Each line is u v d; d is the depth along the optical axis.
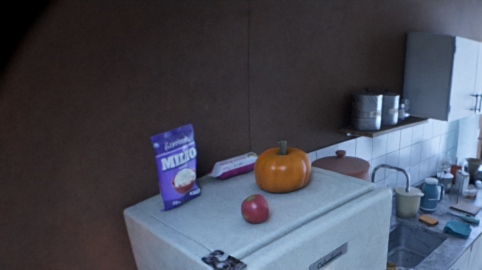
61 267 0.866
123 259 1.070
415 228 2.343
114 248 1.027
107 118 0.846
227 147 1.290
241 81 1.214
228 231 0.862
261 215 0.871
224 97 1.184
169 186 0.917
